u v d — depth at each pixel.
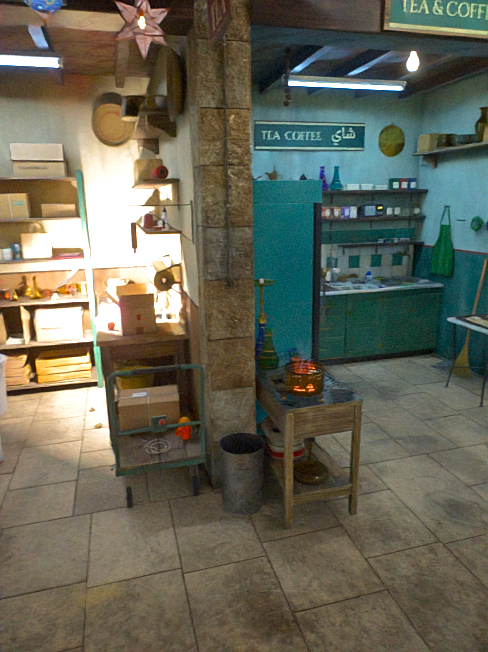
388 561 2.444
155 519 2.802
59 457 3.508
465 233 4.977
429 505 2.882
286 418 2.525
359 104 5.243
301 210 3.278
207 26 2.396
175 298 4.185
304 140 5.154
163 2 2.306
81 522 2.789
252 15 2.427
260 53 3.918
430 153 5.112
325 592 2.259
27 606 2.212
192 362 3.480
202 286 2.792
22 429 3.957
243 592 2.268
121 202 4.834
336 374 5.062
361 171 5.441
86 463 3.420
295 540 2.607
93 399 4.536
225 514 2.835
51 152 4.205
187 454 2.878
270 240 3.271
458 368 4.930
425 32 2.666
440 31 2.687
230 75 2.481
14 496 3.049
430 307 5.431
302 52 3.796
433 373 5.038
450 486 3.067
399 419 4.007
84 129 4.582
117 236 4.904
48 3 1.735
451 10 2.674
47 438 3.797
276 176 5.041
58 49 3.719
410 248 5.845
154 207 4.570
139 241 4.975
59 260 4.408
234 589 2.287
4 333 4.610
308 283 3.426
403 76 4.335
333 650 1.968
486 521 2.731
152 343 3.544
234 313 2.809
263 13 2.438
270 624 2.094
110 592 2.283
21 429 3.957
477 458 3.388
